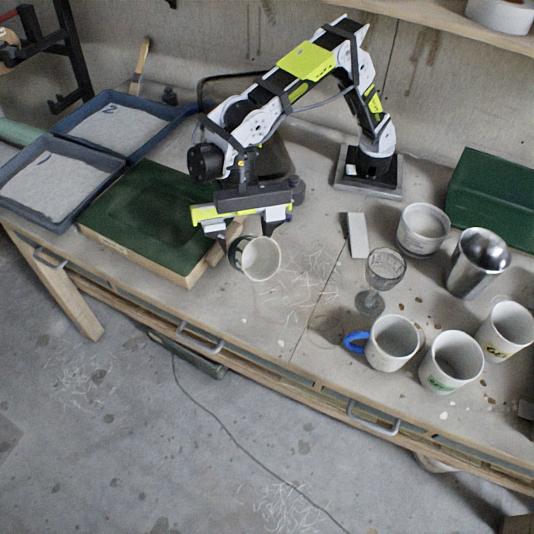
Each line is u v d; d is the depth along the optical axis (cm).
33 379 148.1
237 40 109.7
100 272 82.5
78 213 90.1
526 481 91.6
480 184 94.8
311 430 142.0
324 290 80.7
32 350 156.2
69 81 155.7
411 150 111.3
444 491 127.6
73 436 135.3
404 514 123.0
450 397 66.8
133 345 160.9
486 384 68.3
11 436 132.5
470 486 128.4
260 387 152.1
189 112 119.0
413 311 78.1
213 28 109.9
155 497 124.3
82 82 134.6
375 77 100.2
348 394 69.4
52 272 122.9
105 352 158.1
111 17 121.6
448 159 107.7
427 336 74.6
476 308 78.9
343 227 92.0
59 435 135.0
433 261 86.5
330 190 99.9
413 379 69.0
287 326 75.3
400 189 98.6
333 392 77.6
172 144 110.3
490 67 84.4
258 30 104.6
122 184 90.1
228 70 119.0
